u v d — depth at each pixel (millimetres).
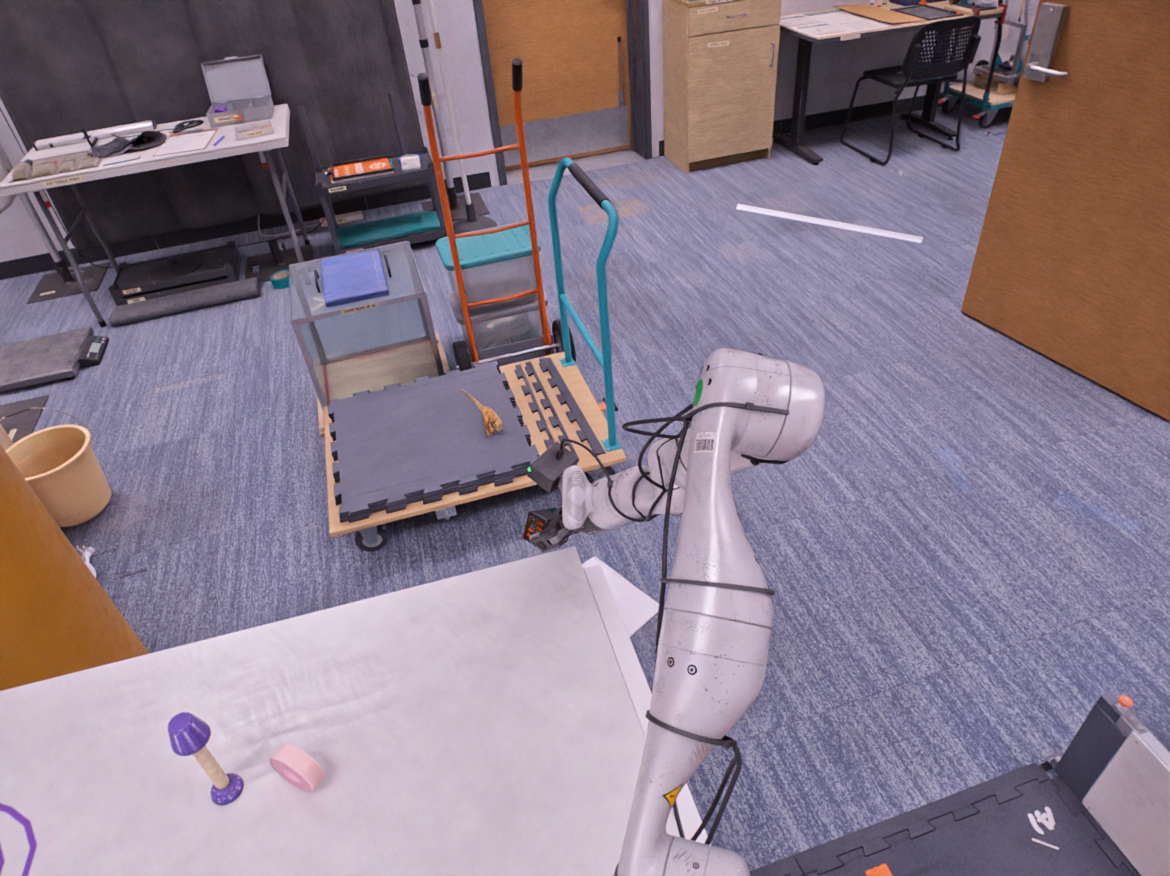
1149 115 2299
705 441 660
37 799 1013
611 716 1050
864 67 5038
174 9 3581
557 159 5014
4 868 943
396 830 949
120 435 2982
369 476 2352
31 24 3437
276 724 1078
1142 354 2569
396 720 1070
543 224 4264
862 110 5216
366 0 3785
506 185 4781
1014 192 2796
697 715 602
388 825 955
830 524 2331
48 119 3687
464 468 2348
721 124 4563
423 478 2325
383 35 3912
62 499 2485
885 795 1682
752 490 2474
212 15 3619
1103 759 1537
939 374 2889
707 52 4287
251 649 1184
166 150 3402
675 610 640
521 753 1017
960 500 2367
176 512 2601
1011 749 1739
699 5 4125
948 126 5042
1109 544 2184
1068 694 1833
